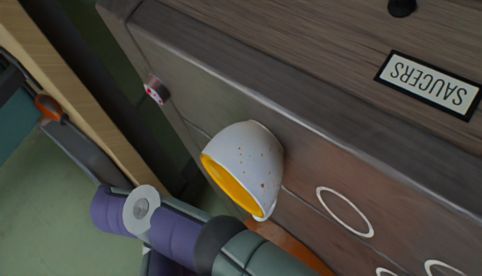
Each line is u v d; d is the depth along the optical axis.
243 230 0.162
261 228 0.571
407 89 0.326
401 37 0.351
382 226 0.341
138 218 0.175
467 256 0.281
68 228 1.027
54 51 0.586
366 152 0.287
